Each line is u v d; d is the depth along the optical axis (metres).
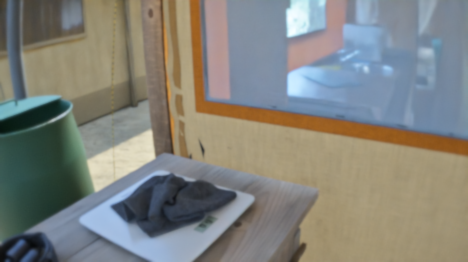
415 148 0.775
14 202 1.004
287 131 0.955
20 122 1.351
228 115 1.040
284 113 0.942
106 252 0.658
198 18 0.991
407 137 0.778
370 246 0.917
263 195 0.862
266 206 0.814
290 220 0.754
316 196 0.863
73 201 1.150
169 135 1.218
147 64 1.172
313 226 1.010
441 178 0.752
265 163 1.014
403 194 0.826
